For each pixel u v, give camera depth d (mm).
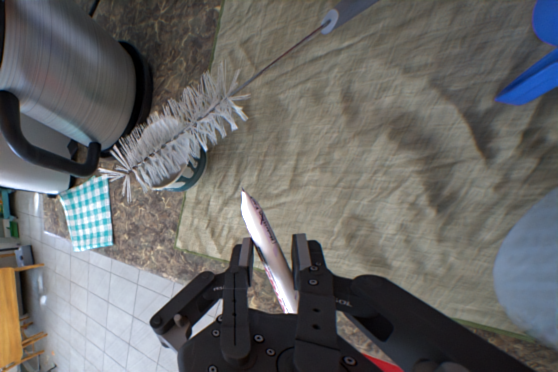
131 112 310
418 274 187
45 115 262
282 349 81
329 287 92
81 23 221
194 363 91
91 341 2244
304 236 124
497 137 151
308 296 88
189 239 325
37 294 2943
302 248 117
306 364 67
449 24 154
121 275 1717
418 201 179
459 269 173
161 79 303
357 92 188
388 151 184
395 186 185
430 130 168
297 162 224
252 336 90
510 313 162
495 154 153
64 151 432
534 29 133
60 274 2389
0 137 338
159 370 1654
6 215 2681
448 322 66
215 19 246
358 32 181
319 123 208
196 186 301
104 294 1921
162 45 292
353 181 201
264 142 239
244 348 80
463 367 58
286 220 240
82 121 282
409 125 174
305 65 206
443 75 160
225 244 291
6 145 348
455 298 177
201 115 170
